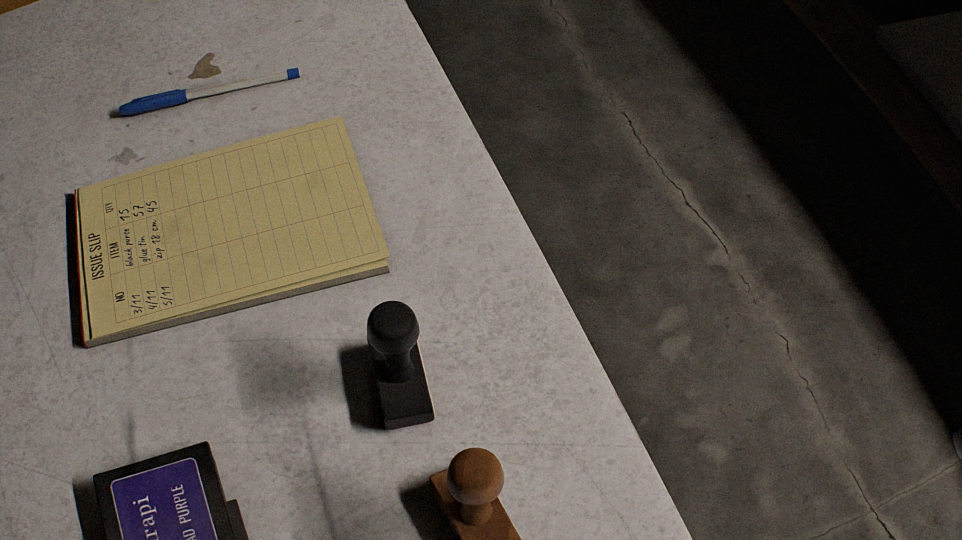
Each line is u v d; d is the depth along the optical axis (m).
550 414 0.577
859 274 1.765
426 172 0.691
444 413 0.577
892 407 1.592
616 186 1.892
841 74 1.843
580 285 1.753
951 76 1.774
